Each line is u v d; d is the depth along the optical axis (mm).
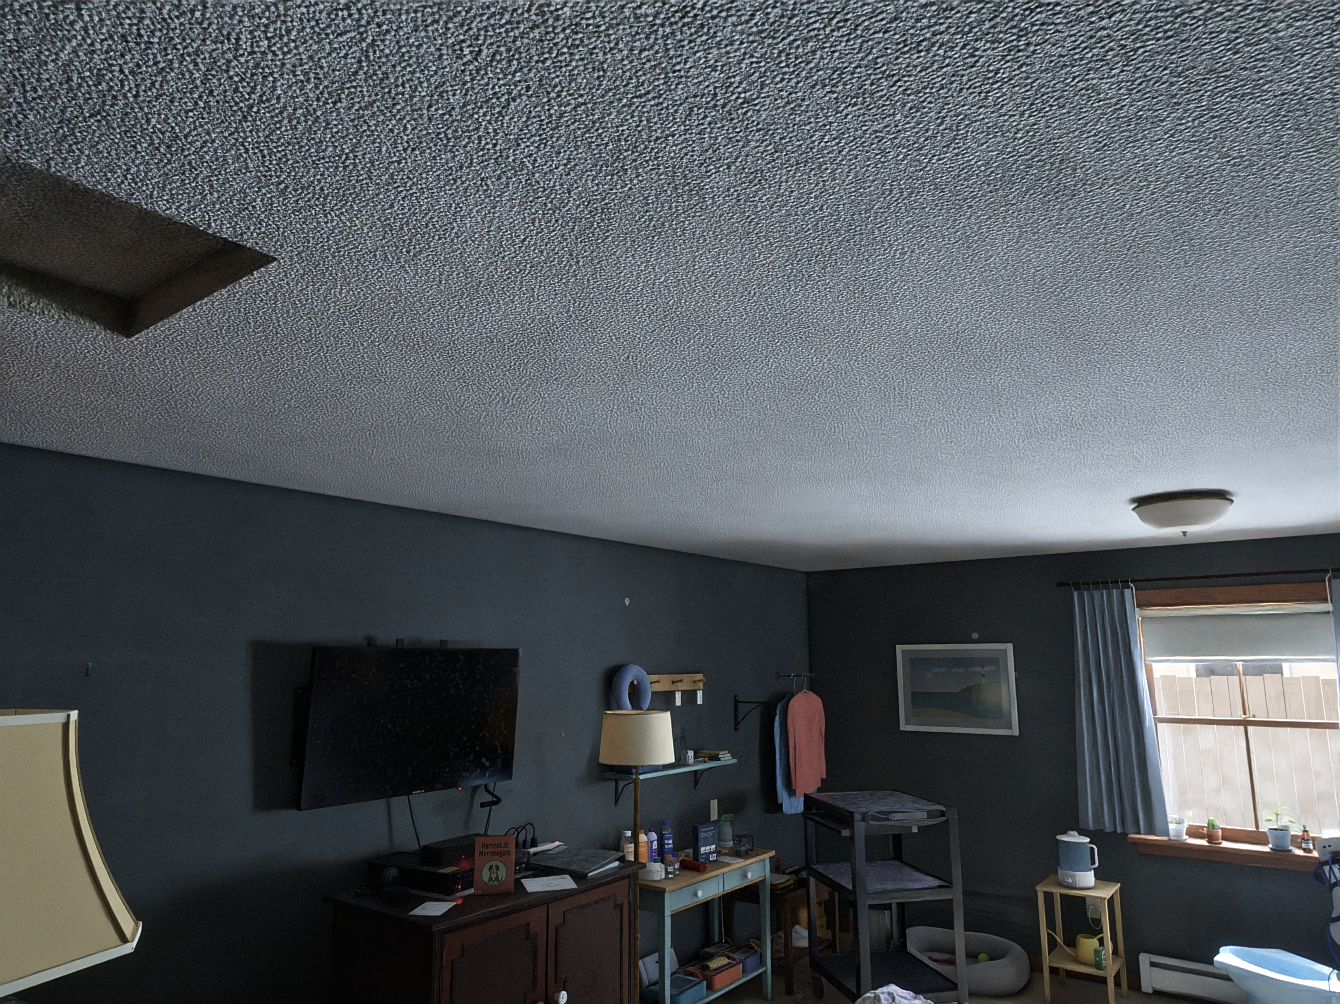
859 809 4396
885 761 5808
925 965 4615
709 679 5239
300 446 2598
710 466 2892
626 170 1145
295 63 937
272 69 946
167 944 2738
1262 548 4694
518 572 4096
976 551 5206
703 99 1001
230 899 2904
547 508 3671
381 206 1232
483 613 3900
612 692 4467
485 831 3707
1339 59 939
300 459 2764
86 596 2663
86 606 2660
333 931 2960
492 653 3763
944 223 1288
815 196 1211
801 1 852
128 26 881
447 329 1689
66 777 1042
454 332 1705
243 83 969
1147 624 4989
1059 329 1704
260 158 1113
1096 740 4906
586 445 2602
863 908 4204
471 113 1024
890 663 5878
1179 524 3429
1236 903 4557
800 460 2811
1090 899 4964
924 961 4882
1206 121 1046
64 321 1642
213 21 875
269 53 922
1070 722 5155
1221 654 4753
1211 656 4780
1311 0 854
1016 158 1122
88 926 1004
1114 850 4928
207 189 1186
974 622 5574
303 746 3081
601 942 3226
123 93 985
